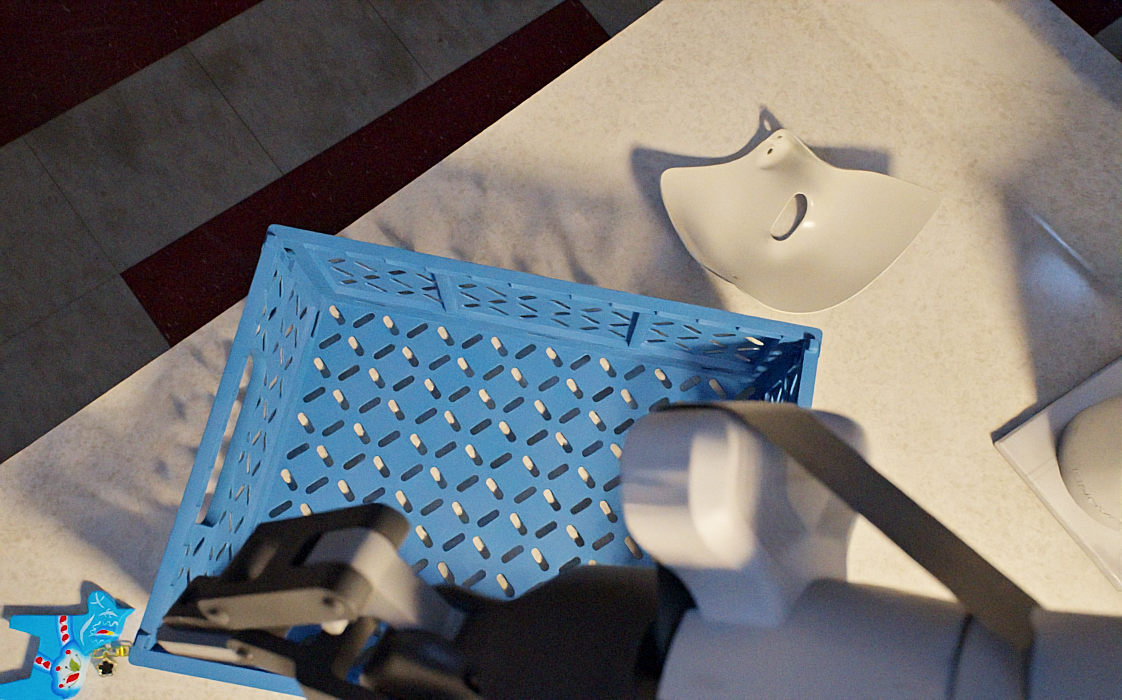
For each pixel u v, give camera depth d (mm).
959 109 726
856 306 702
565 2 1738
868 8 741
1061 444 663
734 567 182
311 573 215
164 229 1606
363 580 212
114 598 637
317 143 1654
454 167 727
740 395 682
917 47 728
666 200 682
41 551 645
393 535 220
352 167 1643
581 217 717
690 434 175
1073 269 712
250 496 625
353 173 1640
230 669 506
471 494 651
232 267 1590
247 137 1654
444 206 718
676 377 676
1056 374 690
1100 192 686
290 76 1688
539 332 655
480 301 633
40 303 1567
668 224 717
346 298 672
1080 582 651
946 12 704
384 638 247
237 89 1679
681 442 175
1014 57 687
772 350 593
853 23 753
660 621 193
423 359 676
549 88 746
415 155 1652
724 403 190
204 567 562
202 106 1668
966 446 675
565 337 655
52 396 1527
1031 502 665
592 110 742
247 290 1580
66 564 643
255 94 1677
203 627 270
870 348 693
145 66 1687
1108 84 663
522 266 706
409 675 226
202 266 1589
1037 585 650
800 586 197
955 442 675
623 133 737
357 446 659
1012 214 723
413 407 667
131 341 1553
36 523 650
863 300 703
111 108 1664
